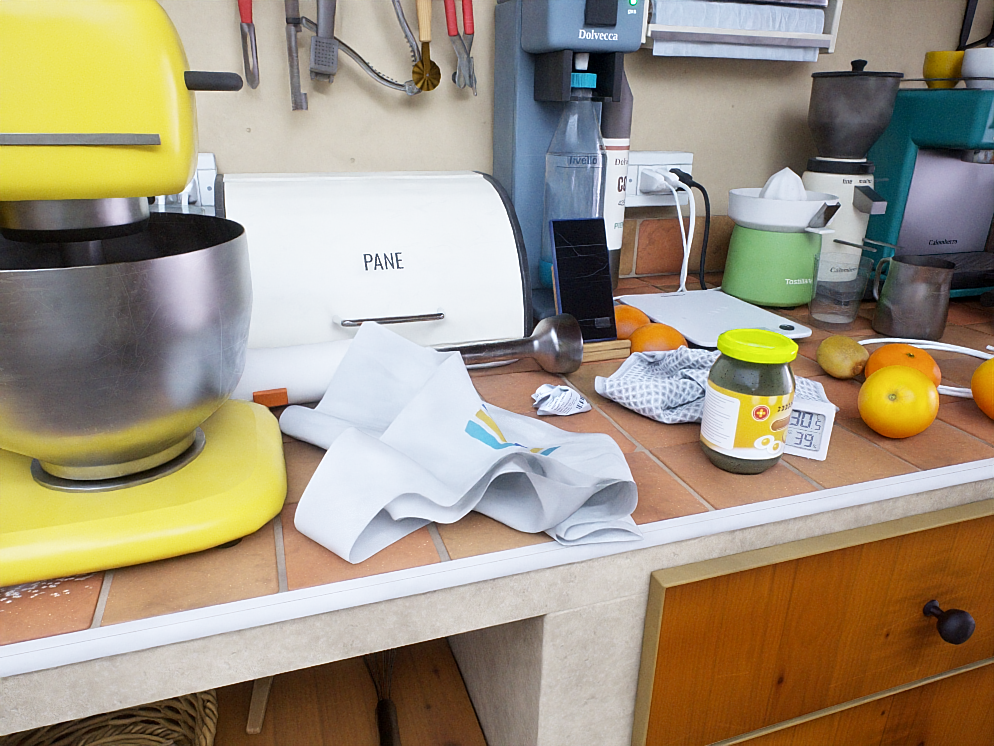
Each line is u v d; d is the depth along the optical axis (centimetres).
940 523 57.5
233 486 46.7
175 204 90.6
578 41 82.2
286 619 42.1
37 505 44.1
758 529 53.4
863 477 57.3
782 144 122.8
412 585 44.4
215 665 42.1
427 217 84.2
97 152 38.7
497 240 85.2
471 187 90.3
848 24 118.7
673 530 50.3
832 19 109.3
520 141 94.3
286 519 50.0
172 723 68.1
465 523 50.0
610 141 101.3
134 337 39.4
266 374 64.3
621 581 50.6
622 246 118.2
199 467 49.0
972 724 70.9
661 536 49.9
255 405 59.4
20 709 39.1
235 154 95.4
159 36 38.8
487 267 84.0
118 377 39.9
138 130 39.2
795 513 53.6
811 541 54.7
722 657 54.2
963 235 116.8
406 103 100.2
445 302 82.2
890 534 55.9
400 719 71.1
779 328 88.6
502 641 60.6
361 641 45.0
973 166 112.2
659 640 51.2
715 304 98.6
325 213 81.2
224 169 95.7
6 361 37.5
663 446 61.9
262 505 46.5
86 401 39.8
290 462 57.7
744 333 56.7
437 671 77.2
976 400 67.5
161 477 47.5
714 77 114.2
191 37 89.1
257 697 72.5
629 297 101.2
